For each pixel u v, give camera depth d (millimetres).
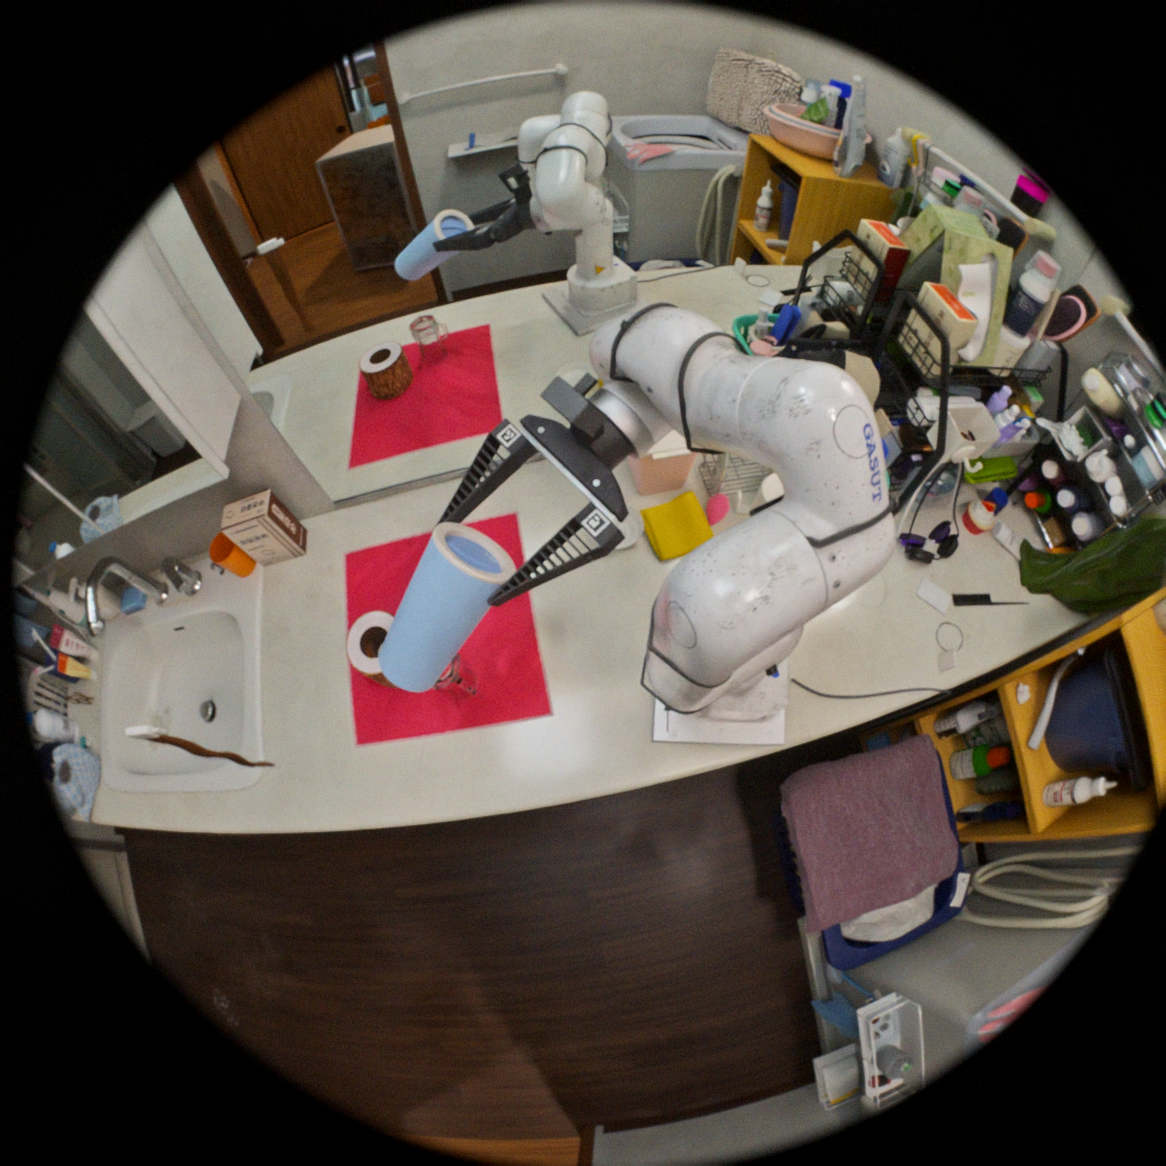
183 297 410
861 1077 798
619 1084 1043
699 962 1223
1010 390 668
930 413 705
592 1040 1118
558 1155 895
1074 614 800
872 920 874
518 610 828
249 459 715
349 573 859
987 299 569
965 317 558
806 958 1190
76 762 626
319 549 880
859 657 787
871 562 323
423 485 922
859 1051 837
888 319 692
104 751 698
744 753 736
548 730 756
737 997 1166
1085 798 585
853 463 288
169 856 1273
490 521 891
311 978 1154
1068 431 637
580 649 803
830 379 278
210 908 1213
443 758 739
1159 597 496
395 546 877
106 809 655
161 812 671
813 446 287
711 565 311
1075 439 632
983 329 577
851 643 797
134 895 1173
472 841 1379
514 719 762
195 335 463
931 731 1113
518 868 1349
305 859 1329
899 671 775
